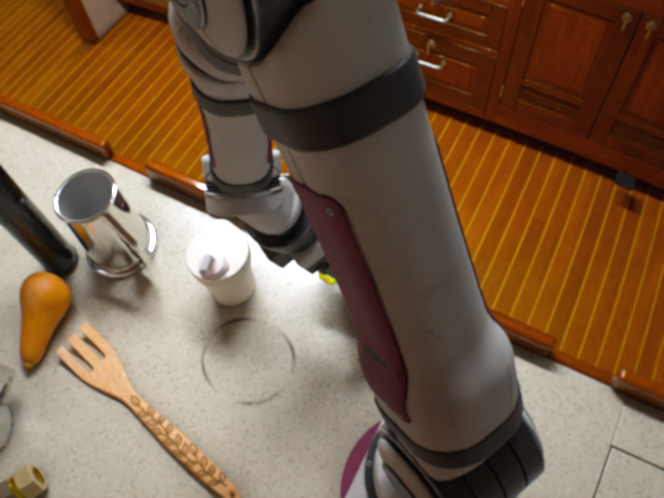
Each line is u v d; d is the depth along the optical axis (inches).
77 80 87.81
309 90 6.61
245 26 6.03
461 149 76.26
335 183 7.44
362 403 25.58
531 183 73.02
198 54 9.31
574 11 54.90
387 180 7.41
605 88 60.33
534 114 69.03
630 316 63.46
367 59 6.57
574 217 70.22
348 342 27.01
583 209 70.70
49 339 27.94
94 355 27.09
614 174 73.01
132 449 25.10
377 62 6.65
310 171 7.60
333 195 7.62
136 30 92.67
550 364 25.85
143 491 24.18
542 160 74.69
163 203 31.50
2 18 98.36
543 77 63.81
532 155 75.17
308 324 27.57
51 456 25.07
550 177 73.31
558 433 24.32
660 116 59.38
